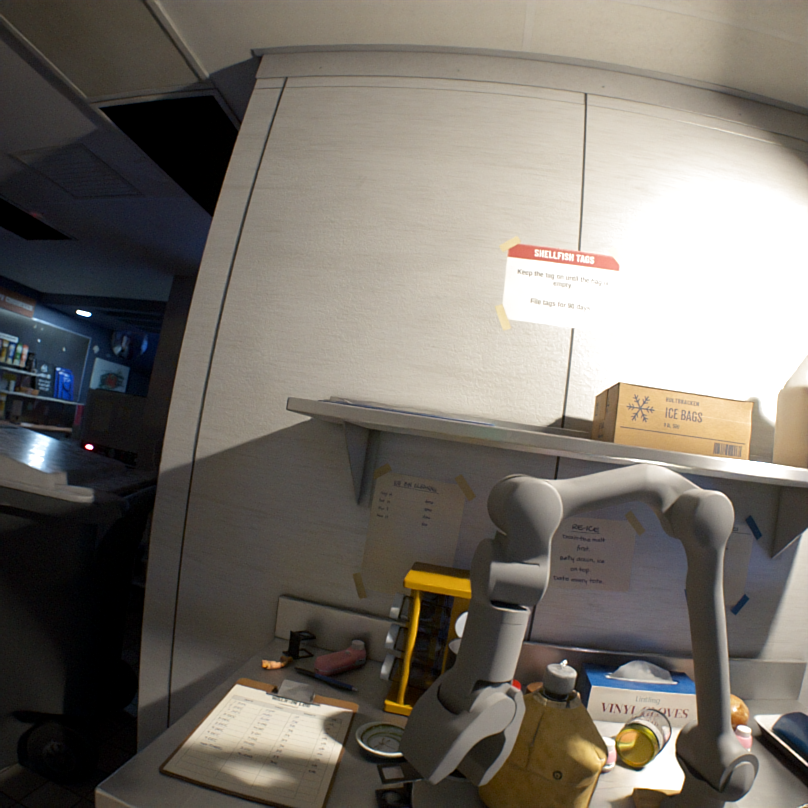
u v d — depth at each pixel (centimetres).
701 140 111.3
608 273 109.3
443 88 120.4
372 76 123.3
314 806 51.3
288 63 126.5
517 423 106.5
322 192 119.9
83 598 131.7
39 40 115.7
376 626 103.3
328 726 71.5
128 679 176.3
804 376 85.9
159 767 51.6
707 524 50.0
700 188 109.8
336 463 111.2
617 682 86.5
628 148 113.0
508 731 46.2
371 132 120.7
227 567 111.0
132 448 379.2
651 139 112.7
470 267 113.4
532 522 47.7
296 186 121.0
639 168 112.1
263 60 127.8
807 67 93.0
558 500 48.6
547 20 103.9
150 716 108.5
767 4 80.5
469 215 115.0
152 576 112.8
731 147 110.2
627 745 68.6
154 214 257.8
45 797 112.9
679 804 51.5
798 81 98.5
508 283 111.5
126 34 117.1
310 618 105.0
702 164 110.5
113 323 571.4
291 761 60.0
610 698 83.7
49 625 123.0
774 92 105.3
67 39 116.9
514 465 107.0
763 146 109.3
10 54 121.5
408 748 46.0
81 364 580.0
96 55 125.6
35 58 125.1
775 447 90.4
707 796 48.7
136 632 255.4
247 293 118.6
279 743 63.9
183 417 116.7
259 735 64.9
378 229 116.9
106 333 620.6
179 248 312.1
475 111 118.5
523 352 109.7
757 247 106.5
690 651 97.4
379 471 109.4
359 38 119.8
